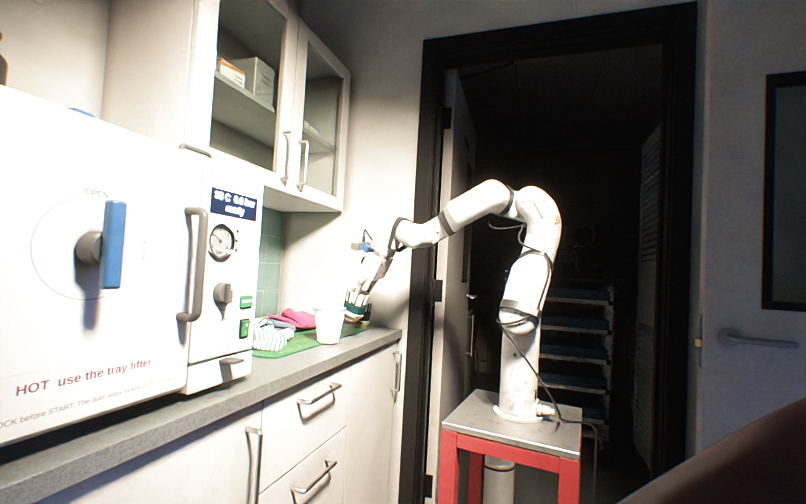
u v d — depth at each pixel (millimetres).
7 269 425
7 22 874
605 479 2322
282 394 889
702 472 112
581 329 2514
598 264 3638
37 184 448
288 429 917
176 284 627
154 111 1002
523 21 1548
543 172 5061
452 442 959
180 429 609
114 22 1068
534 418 1004
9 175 424
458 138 1890
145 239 574
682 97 1350
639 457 2638
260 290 1705
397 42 1719
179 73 981
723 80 1195
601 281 2438
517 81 3268
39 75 934
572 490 841
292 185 1368
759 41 1169
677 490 116
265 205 1659
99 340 519
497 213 1184
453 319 1974
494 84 3342
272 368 914
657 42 1491
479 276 5253
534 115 3908
